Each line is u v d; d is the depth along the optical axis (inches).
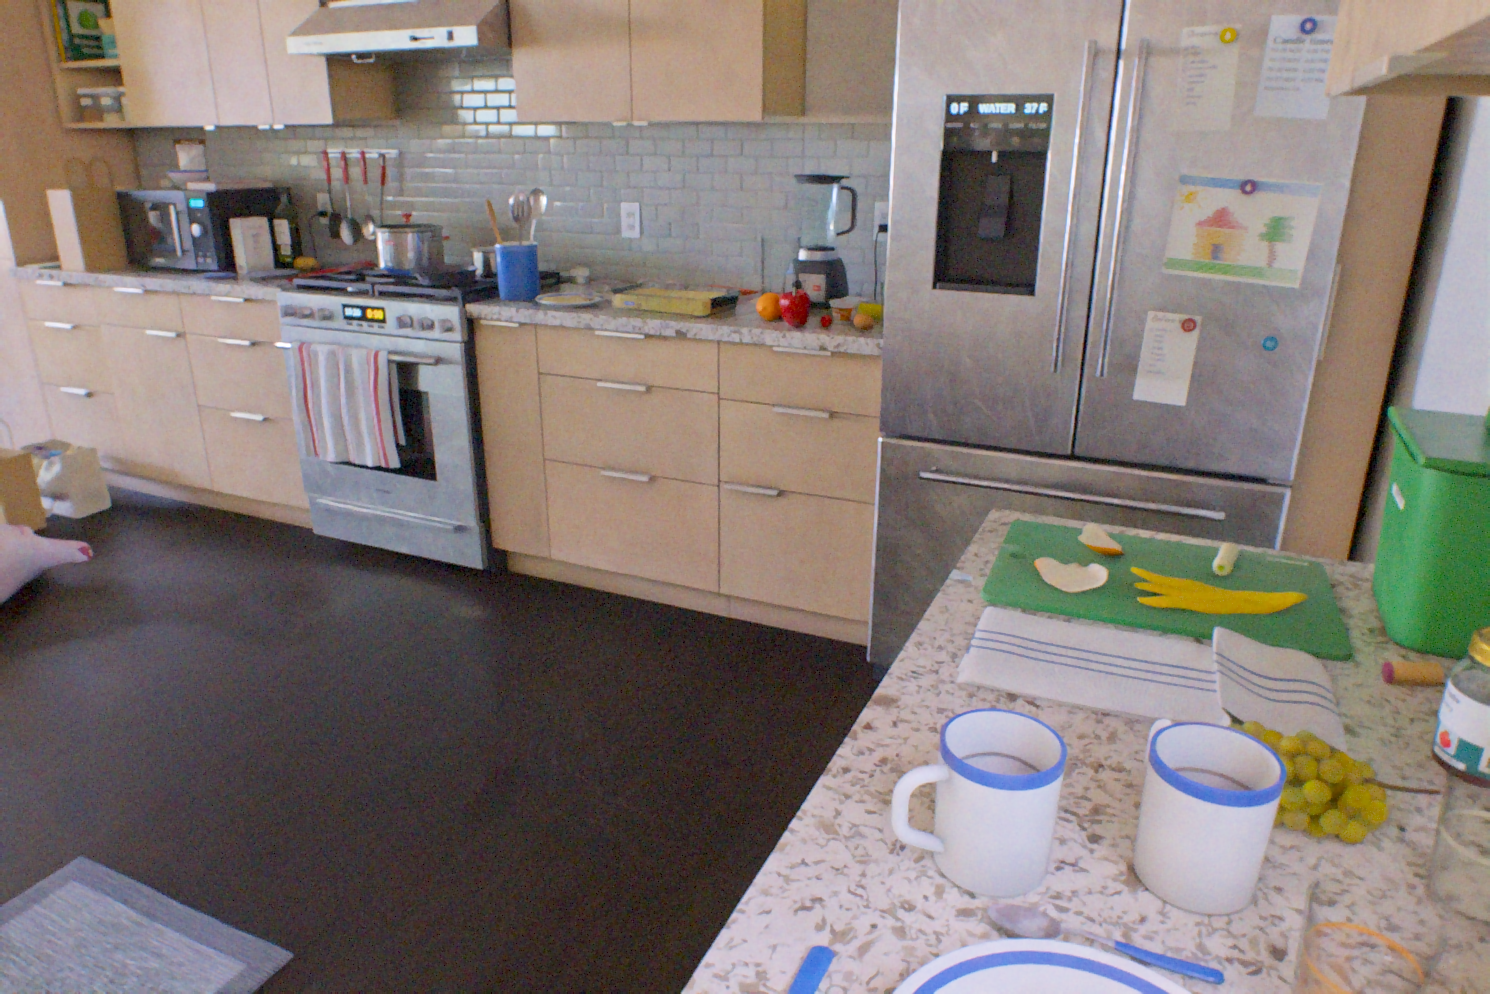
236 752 92.95
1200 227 78.57
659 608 122.48
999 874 25.32
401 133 143.84
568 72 116.14
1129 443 85.97
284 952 69.76
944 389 91.30
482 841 81.52
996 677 35.60
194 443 147.68
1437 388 70.14
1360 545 88.98
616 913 74.02
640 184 130.68
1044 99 80.37
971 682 35.78
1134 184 79.60
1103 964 22.40
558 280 136.05
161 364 145.34
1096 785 30.23
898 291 90.27
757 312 112.84
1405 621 38.05
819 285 113.94
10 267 151.92
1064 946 22.82
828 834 28.05
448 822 83.76
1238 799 23.69
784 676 107.14
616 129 129.66
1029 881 25.60
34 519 144.75
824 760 92.62
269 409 138.62
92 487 151.13
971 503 93.60
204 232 141.58
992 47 80.79
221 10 134.60
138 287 140.67
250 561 135.12
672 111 112.34
